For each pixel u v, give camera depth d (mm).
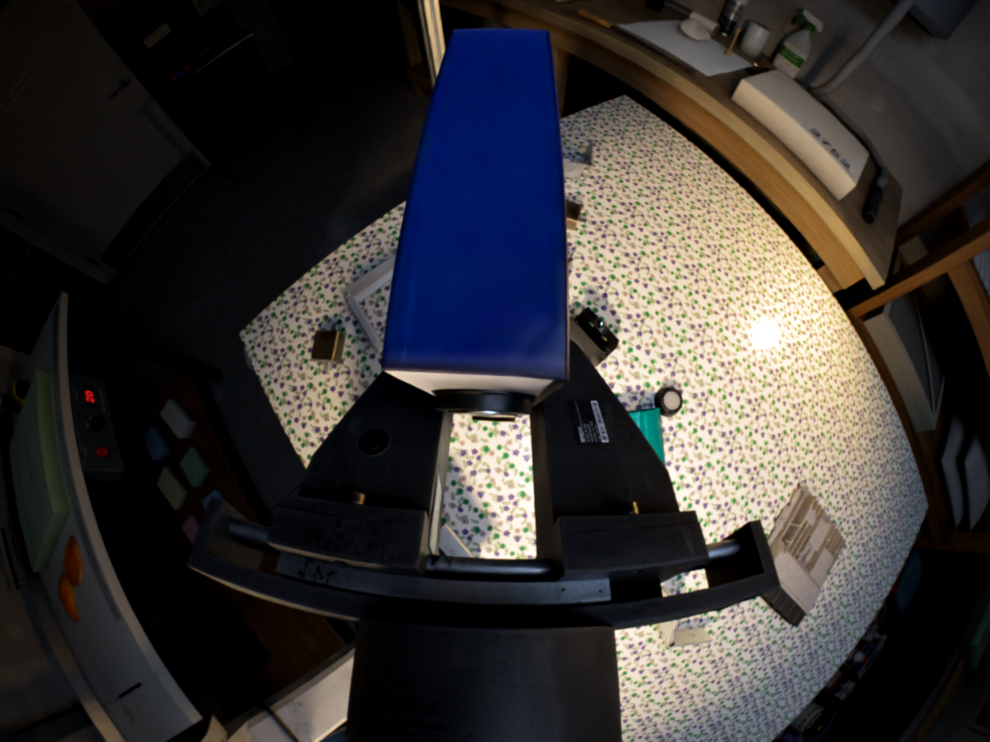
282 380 528
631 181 601
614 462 85
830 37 381
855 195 474
